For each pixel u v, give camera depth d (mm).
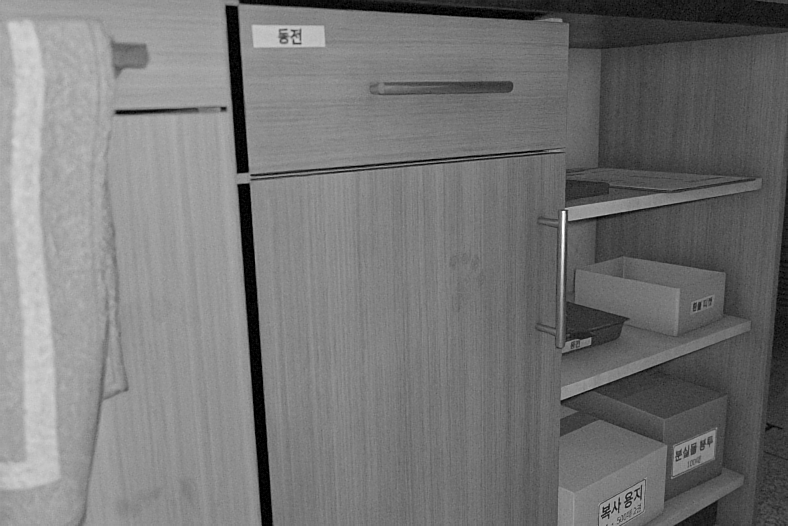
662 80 1316
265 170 645
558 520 1056
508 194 823
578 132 1409
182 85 531
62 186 429
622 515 1110
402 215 741
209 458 590
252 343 664
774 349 2278
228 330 582
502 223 825
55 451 436
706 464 1270
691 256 1321
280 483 705
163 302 548
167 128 530
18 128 400
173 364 560
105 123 434
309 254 685
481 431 857
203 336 571
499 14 801
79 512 460
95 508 542
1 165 396
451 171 769
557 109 848
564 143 864
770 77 1162
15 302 409
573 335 1079
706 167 1272
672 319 1167
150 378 551
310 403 711
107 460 542
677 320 1163
